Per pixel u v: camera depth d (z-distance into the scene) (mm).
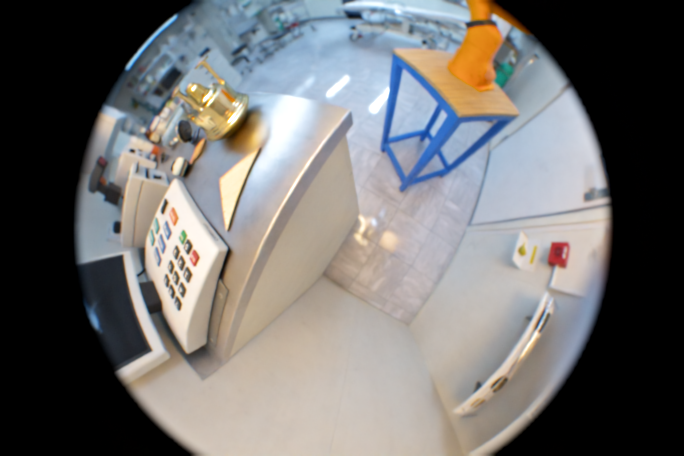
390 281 1002
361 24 917
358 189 1071
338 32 1291
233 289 156
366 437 127
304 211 215
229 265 159
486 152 917
